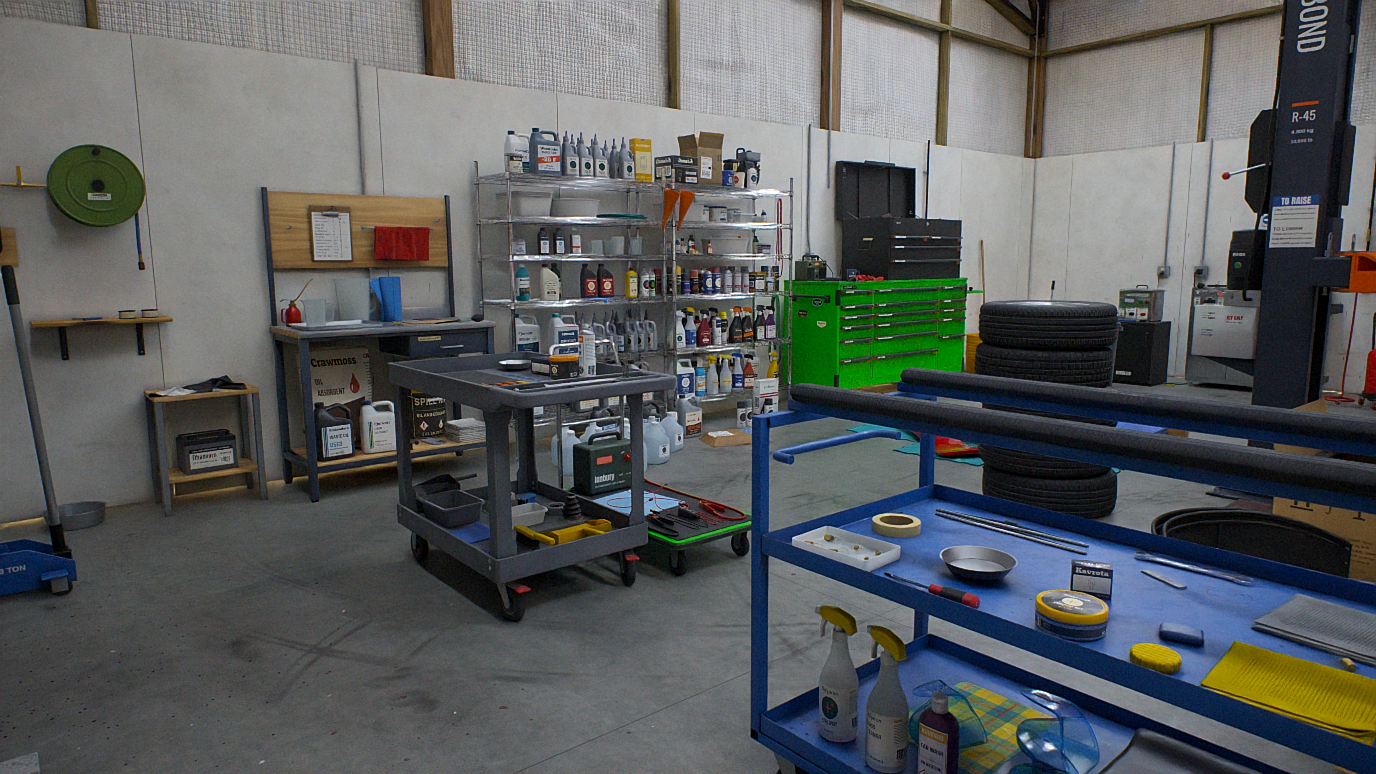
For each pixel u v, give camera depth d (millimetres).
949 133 8853
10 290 3126
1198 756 1700
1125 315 8390
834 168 7592
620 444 3996
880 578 1598
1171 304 8791
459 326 4839
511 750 2184
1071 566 1608
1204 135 8499
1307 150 4082
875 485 4710
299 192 4726
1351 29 4110
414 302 5259
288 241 4716
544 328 5868
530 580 3343
